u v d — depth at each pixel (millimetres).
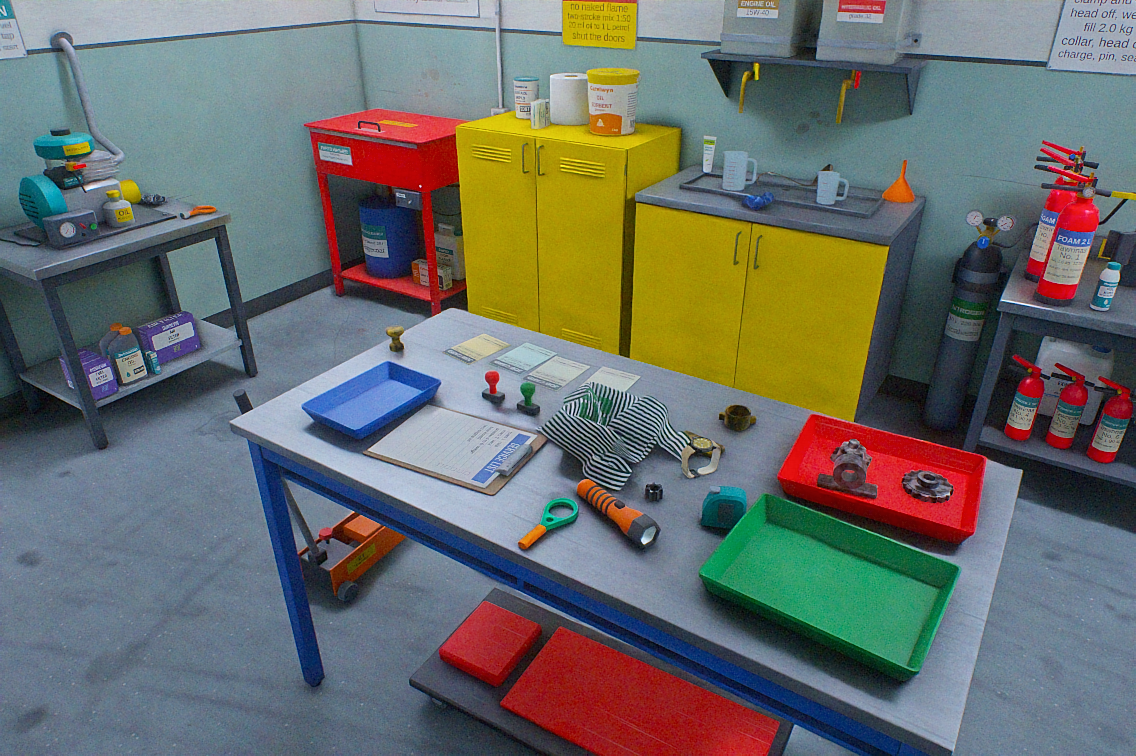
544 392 1854
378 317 4288
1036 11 2692
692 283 3206
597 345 3672
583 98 3578
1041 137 2831
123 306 3670
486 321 2205
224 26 3727
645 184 3403
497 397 1806
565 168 3374
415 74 4273
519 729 1934
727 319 3185
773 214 2914
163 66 3536
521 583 1494
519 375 1927
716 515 1406
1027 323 2571
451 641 2128
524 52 3848
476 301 3992
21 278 2894
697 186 3187
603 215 3366
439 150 3826
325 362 3825
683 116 3537
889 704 1090
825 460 1601
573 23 3641
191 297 3951
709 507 1400
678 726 1924
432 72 4205
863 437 1638
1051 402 2928
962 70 2879
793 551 1360
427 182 3818
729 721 1936
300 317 4290
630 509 1399
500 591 2348
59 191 2991
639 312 3408
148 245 3077
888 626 1210
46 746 1990
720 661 1233
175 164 3702
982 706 2091
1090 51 2653
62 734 2020
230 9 3730
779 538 1390
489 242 3782
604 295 3536
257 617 2372
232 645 2277
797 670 1142
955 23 2833
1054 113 2780
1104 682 2159
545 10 3696
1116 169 2749
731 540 1340
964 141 2969
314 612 2389
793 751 1975
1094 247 2869
